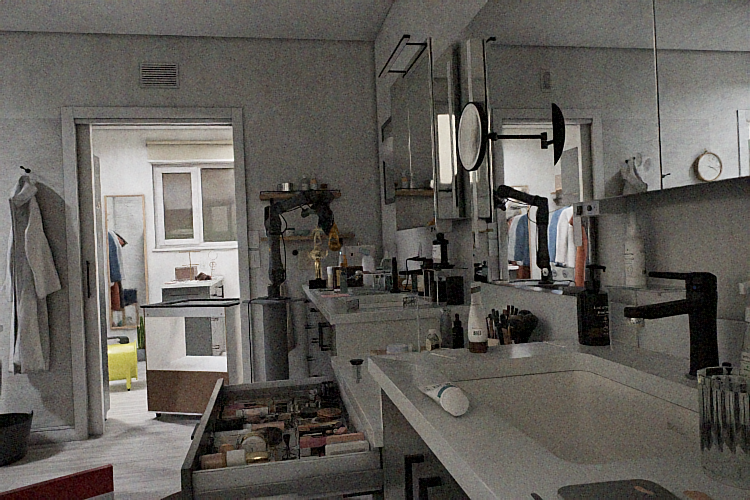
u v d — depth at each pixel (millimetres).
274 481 1120
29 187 3241
